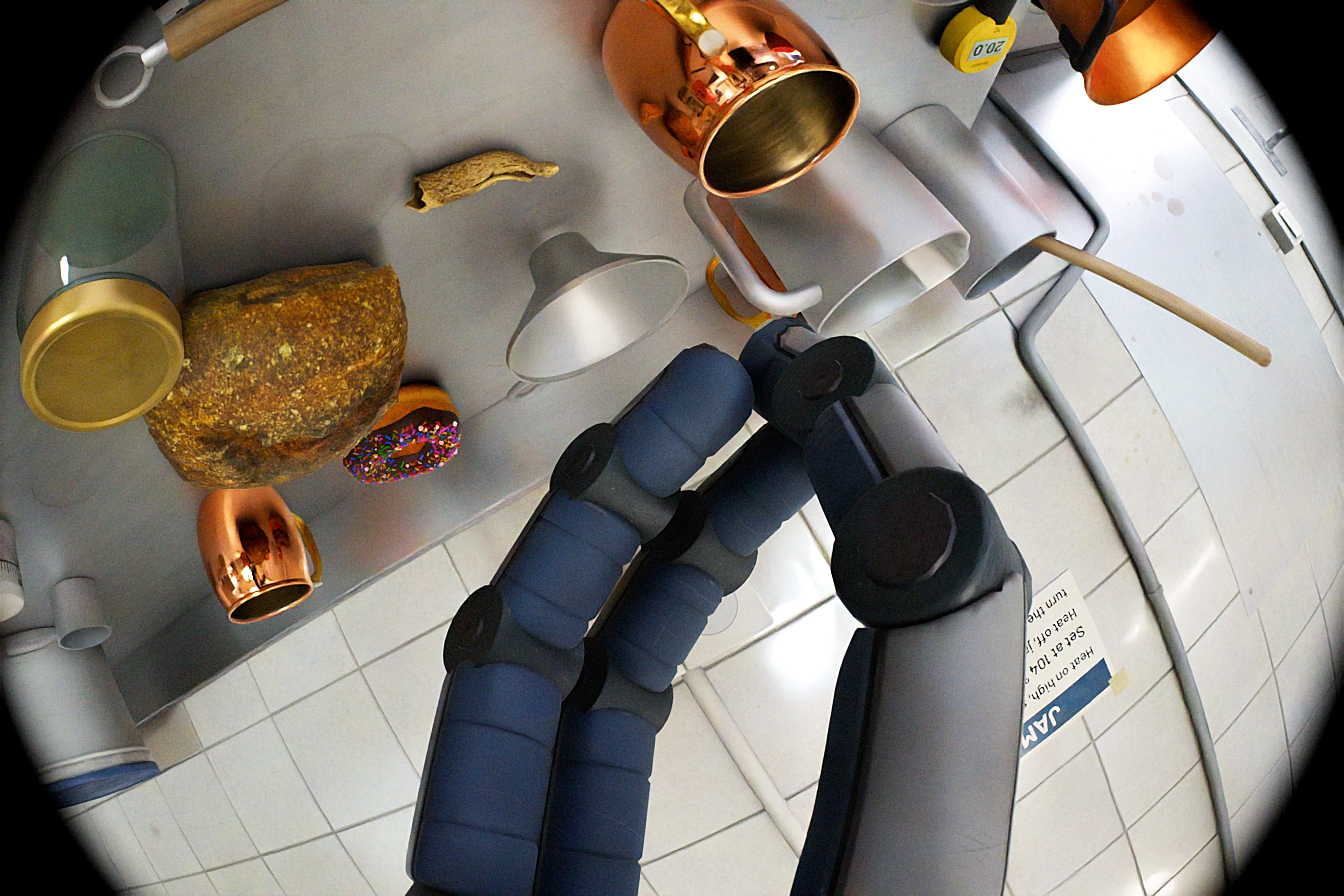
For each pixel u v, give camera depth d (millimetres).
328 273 285
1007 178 430
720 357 86
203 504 411
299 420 274
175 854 541
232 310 243
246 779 559
